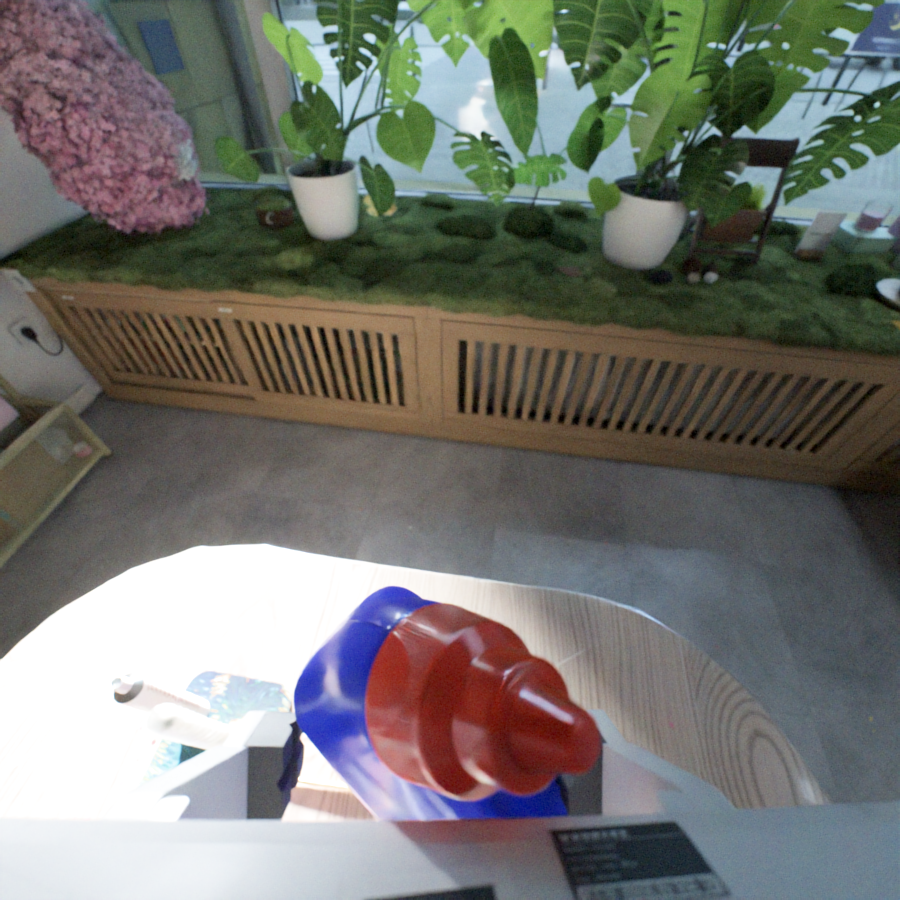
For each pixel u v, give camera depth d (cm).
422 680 7.1
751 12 109.8
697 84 104.2
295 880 5.5
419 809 8.6
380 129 123.8
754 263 147.4
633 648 54.0
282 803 9.5
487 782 6.5
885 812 6.7
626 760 9.3
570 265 146.0
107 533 148.0
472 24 122.9
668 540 147.5
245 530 149.5
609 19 111.3
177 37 214.5
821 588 135.3
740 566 140.7
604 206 134.4
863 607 130.9
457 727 6.6
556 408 156.2
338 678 8.7
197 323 155.7
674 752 46.4
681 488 162.6
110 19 178.8
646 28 115.5
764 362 127.6
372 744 7.6
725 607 131.4
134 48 191.8
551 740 5.9
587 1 110.8
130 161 135.8
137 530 149.0
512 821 6.6
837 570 139.5
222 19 237.0
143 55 196.9
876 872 5.6
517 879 5.6
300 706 9.8
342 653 9.0
